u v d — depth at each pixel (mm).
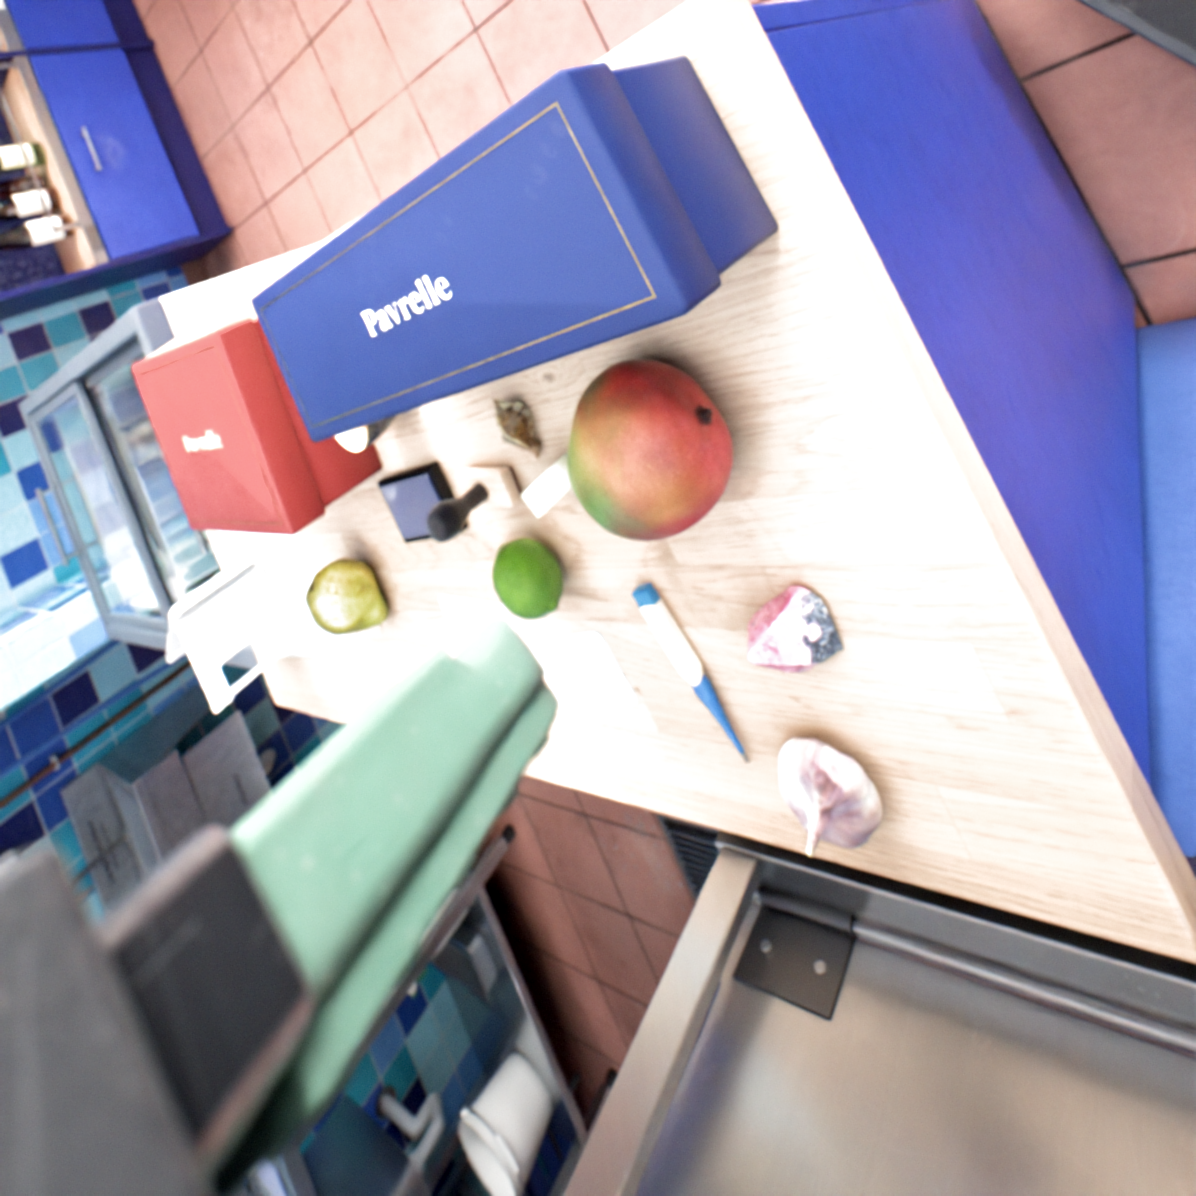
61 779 2071
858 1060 408
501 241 369
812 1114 394
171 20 2623
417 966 2030
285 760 2449
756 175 405
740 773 511
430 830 53
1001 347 527
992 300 556
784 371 420
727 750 514
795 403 421
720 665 501
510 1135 2090
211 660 888
